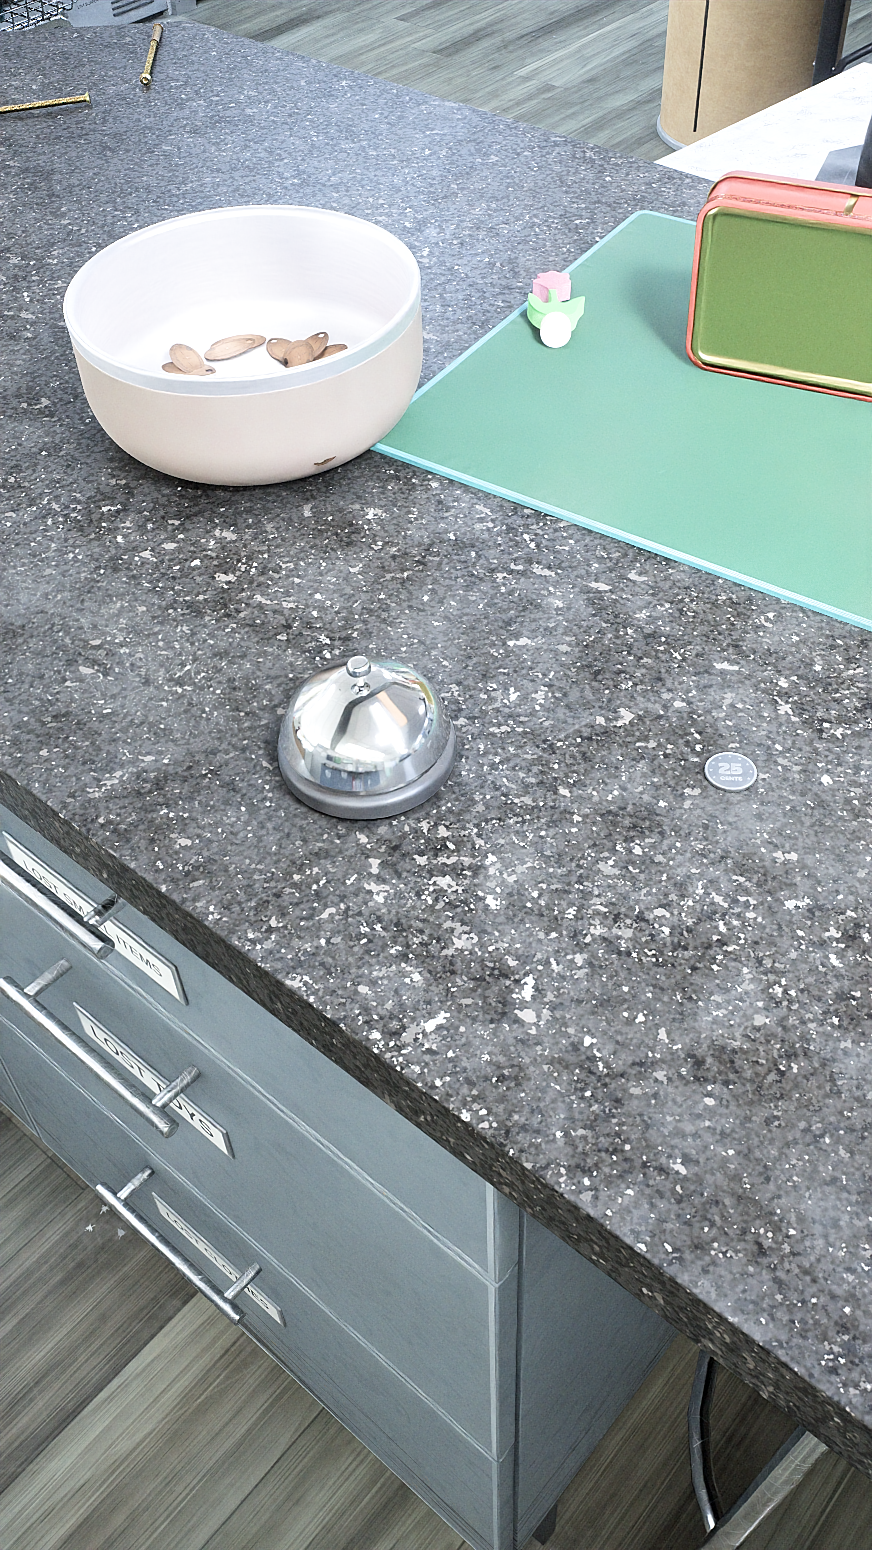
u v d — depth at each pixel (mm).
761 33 2997
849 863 603
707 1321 480
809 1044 541
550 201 1057
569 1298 843
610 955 574
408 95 1209
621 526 769
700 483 794
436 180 1089
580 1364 971
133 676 702
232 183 1098
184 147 1149
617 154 1111
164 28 1345
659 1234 490
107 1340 1385
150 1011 848
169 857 618
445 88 3578
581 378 876
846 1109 521
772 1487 905
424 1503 1272
